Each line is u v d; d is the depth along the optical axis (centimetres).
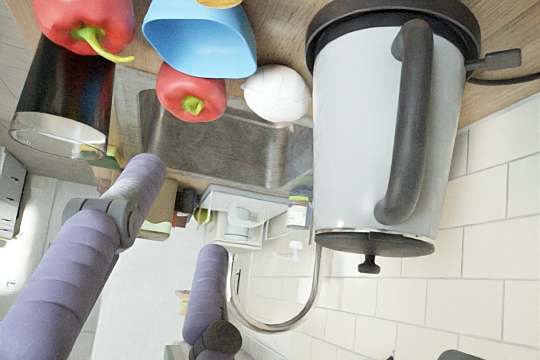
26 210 554.7
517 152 51.7
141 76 55.9
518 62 37.6
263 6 39.9
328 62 38.8
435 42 36.2
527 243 48.2
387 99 35.4
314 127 41.1
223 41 44.6
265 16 41.4
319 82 40.1
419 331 64.3
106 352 267.1
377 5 35.1
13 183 475.4
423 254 39.1
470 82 47.5
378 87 35.6
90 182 571.6
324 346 96.0
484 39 41.2
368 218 35.1
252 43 40.6
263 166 111.9
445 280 60.5
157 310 280.9
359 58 36.4
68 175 542.9
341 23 38.1
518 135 52.0
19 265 545.2
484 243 54.5
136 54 51.2
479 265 54.7
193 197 121.5
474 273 55.3
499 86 49.4
